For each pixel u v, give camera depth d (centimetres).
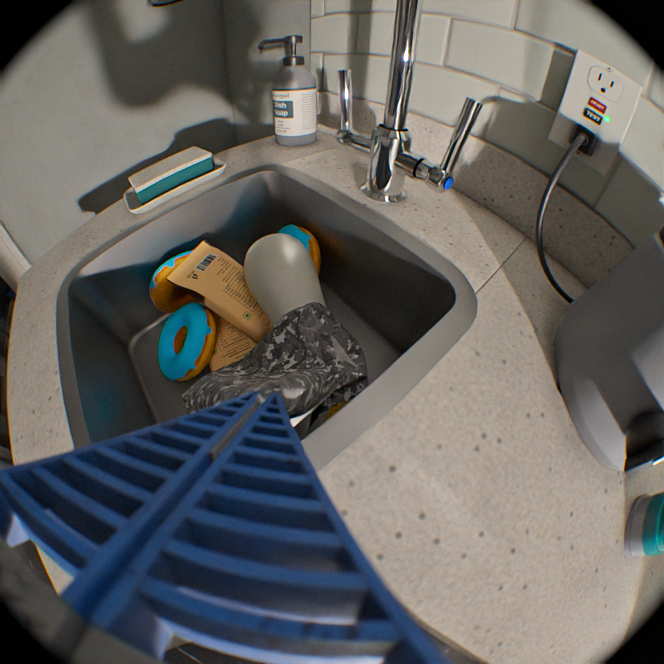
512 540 10.8
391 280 27.1
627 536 8.2
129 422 20.6
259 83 44.1
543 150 18.6
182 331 31.0
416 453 14.0
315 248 32.2
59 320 17.9
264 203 35.1
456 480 13.1
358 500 12.7
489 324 18.9
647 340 8.2
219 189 28.9
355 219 25.7
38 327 17.5
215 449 5.7
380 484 13.1
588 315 13.7
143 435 5.5
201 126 57.1
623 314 10.2
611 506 10.4
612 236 16.6
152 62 32.6
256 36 33.0
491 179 25.4
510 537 10.9
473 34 13.8
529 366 17.0
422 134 28.2
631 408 9.2
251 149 36.1
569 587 7.8
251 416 7.9
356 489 13.0
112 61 25.0
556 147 17.1
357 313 36.4
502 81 16.3
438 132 26.4
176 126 52.1
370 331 35.4
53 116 24.1
